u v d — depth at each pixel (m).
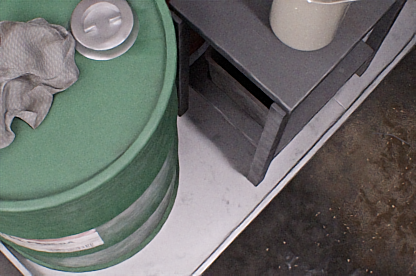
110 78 0.940
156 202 1.250
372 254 1.449
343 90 1.545
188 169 1.488
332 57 1.078
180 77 1.315
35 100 0.916
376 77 1.556
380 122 1.531
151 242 1.442
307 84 1.064
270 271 1.435
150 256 1.434
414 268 1.442
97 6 0.959
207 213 1.462
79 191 0.878
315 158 1.505
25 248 1.222
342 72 1.406
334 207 1.475
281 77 1.067
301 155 1.502
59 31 0.945
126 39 0.941
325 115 1.528
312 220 1.467
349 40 1.087
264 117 1.312
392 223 1.468
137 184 1.041
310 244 1.452
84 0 0.953
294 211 1.471
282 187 1.455
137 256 1.434
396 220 1.470
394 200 1.482
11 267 1.424
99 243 1.207
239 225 1.431
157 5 0.955
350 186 1.489
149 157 1.002
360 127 1.526
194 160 1.493
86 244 1.179
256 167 1.369
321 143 1.483
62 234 1.050
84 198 0.922
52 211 0.926
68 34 0.942
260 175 1.390
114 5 0.952
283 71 1.069
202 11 1.095
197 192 1.474
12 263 1.426
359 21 1.096
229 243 1.420
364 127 1.527
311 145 1.508
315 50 1.080
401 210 1.476
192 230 1.451
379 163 1.505
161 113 0.910
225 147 1.503
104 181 0.884
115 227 1.158
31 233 1.041
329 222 1.466
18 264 1.397
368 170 1.500
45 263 1.402
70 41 0.943
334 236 1.458
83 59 0.947
